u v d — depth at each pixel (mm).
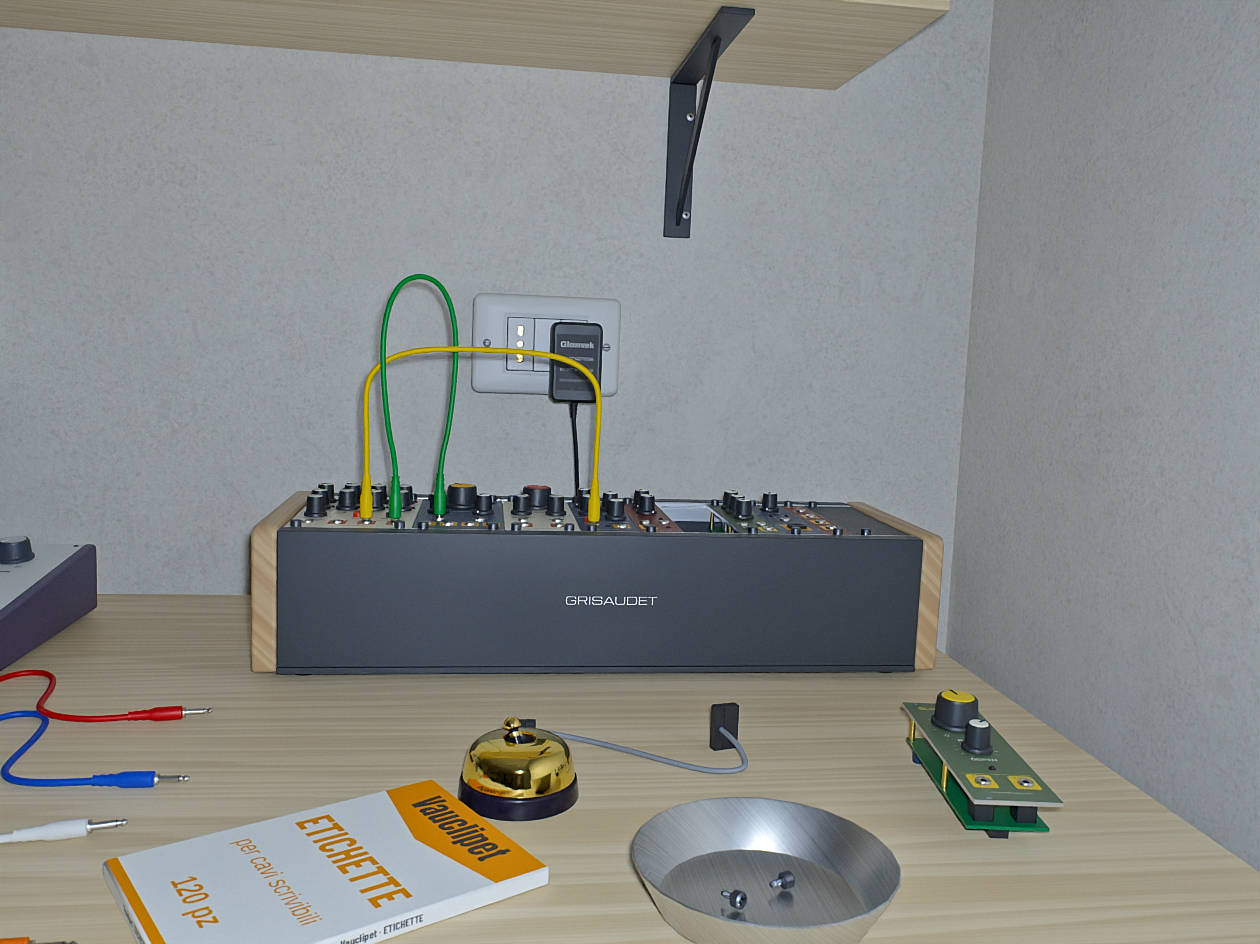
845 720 644
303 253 902
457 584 679
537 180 922
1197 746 663
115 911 404
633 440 960
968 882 452
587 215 931
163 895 401
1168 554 696
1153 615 710
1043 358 858
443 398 932
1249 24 633
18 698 625
